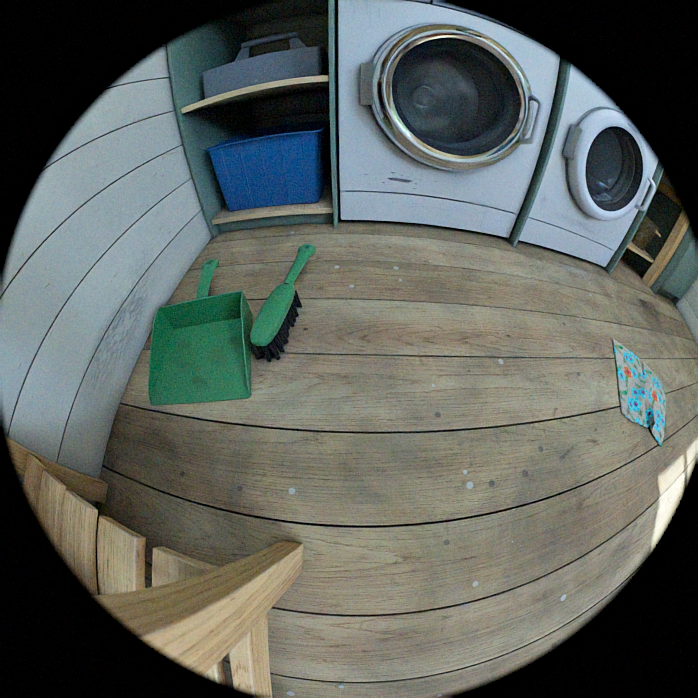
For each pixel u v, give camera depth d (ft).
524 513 0.932
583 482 0.964
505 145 1.430
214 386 1.349
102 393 1.077
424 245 2.223
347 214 2.339
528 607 0.593
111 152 0.747
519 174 1.730
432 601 0.721
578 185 1.505
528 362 1.473
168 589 0.198
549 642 0.371
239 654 0.229
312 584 0.788
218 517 0.940
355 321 1.651
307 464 1.133
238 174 1.926
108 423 1.100
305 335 1.582
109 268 1.082
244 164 1.843
